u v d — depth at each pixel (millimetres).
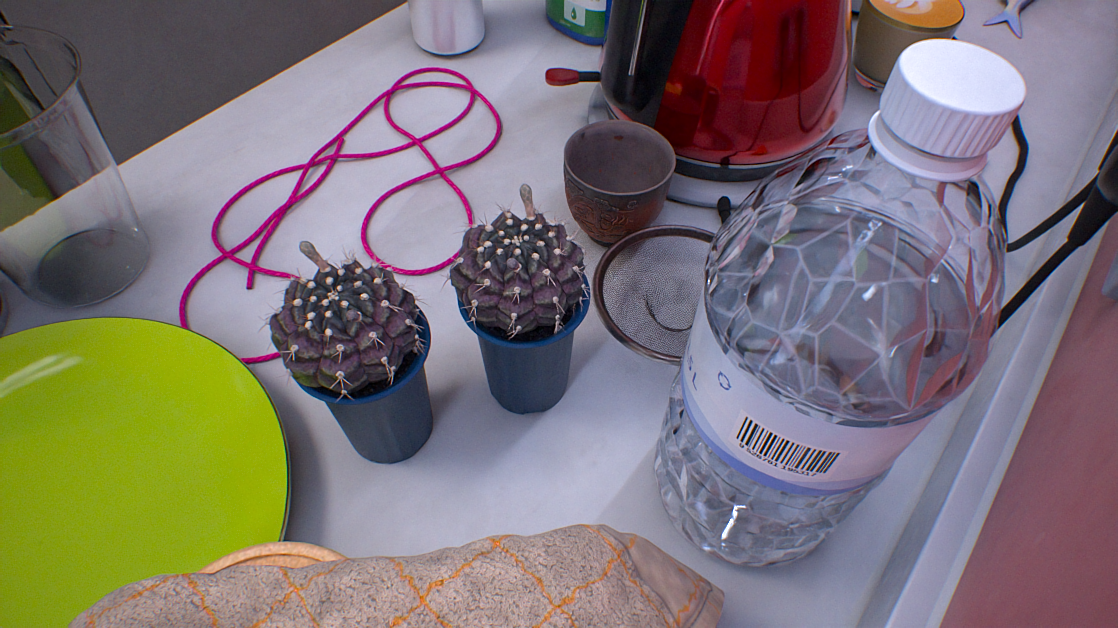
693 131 492
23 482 382
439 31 614
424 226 516
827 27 461
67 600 346
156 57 1178
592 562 260
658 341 462
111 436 400
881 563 379
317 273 334
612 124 487
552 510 392
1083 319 374
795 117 487
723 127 485
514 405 418
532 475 404
